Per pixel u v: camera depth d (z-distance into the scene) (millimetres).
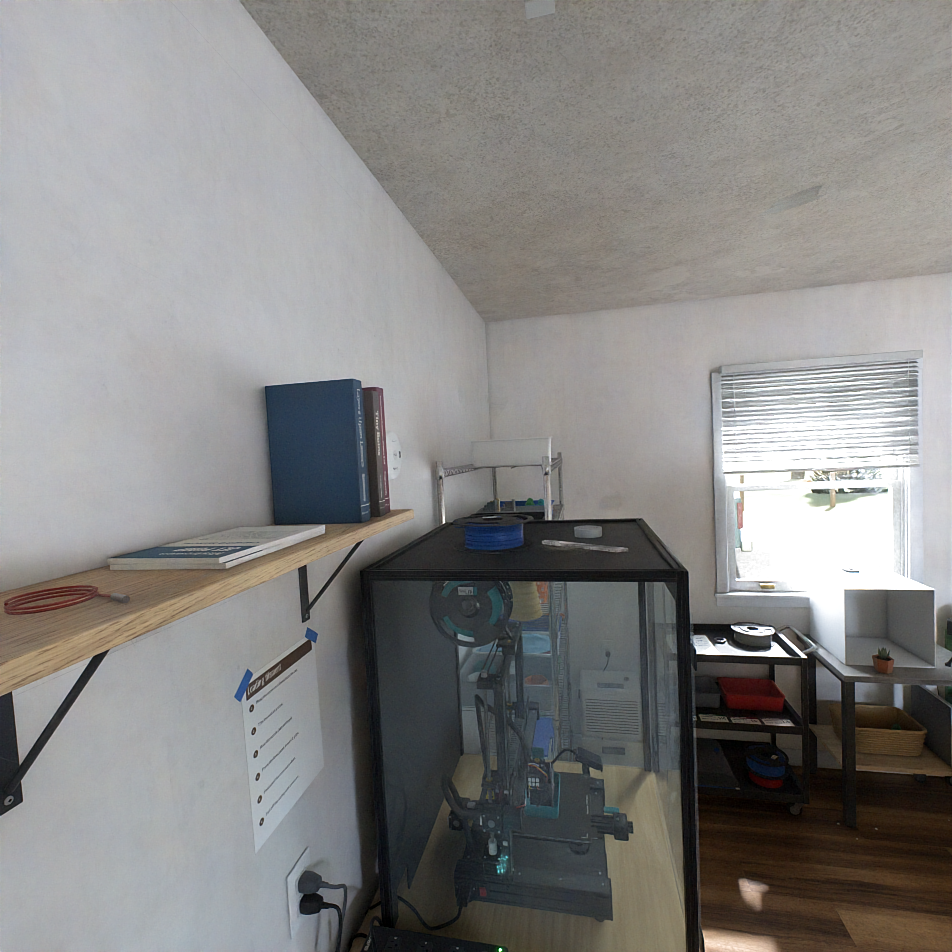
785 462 2629
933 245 2093
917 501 2542
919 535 2549
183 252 688
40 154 507
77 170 544
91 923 527
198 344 709
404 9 860
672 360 2759
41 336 501
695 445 2761
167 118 669
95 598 416
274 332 888
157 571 512
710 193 1556
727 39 960
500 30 913
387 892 1027
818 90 1115
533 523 1564
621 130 1221
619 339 2810
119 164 595
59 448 514
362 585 996
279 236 915
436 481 1845
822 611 2506
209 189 742
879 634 2584
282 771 861
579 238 1843
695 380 2740
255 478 821
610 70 1024
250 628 794
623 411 2830
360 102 1079
